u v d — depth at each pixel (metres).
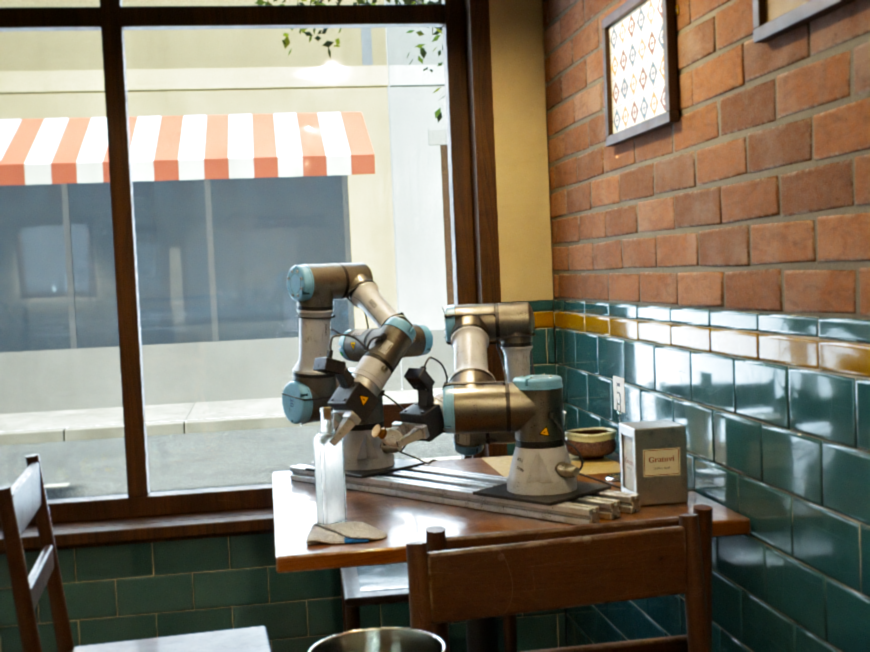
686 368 2.168
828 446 1.628
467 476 2.242
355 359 2.131
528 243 3.127
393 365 2.038
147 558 3.002
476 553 1.373
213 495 3.105
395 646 0.725
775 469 1.803
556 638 3.185
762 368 1.832
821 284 1.629
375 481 2.252
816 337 1.652
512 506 2.006
